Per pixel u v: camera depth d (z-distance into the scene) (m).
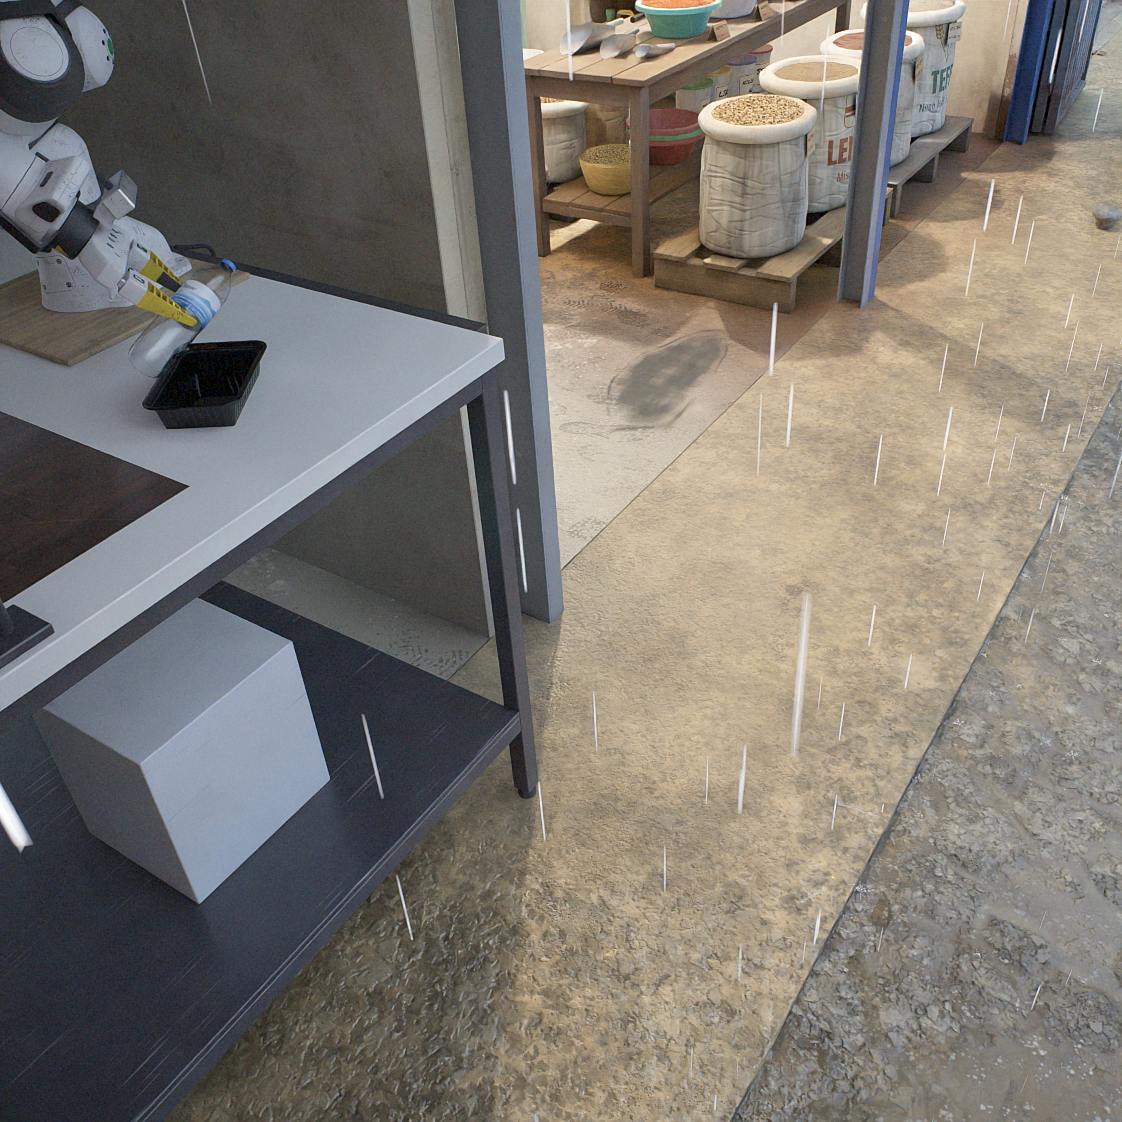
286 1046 1.644
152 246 1.646
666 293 3.720
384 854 1.634
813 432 2.956
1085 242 3.873
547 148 4.192
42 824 1.715
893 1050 1.607
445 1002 1.688
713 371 3.261
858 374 3.199
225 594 2.156
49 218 1.163
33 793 1.768
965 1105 1.542
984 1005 1.650
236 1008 1.448
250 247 2.101
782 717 2.127
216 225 2.122
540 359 2.035
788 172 3.435
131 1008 1.456
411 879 1.872
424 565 2.347
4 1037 1.432
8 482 1.242
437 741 1.811
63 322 1.565
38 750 1.844
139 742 1.433
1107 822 1.910
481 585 2.272
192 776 1.488
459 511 2.181
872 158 3.313
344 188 1.879
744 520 2.652
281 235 2.033
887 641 2.283
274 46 1.794
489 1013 1.669
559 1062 1.602
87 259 1.203
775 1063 1.596
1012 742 2.059
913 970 1.704
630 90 3.471
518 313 1.952
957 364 3.215
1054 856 1.857
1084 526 2.585
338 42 1.716
